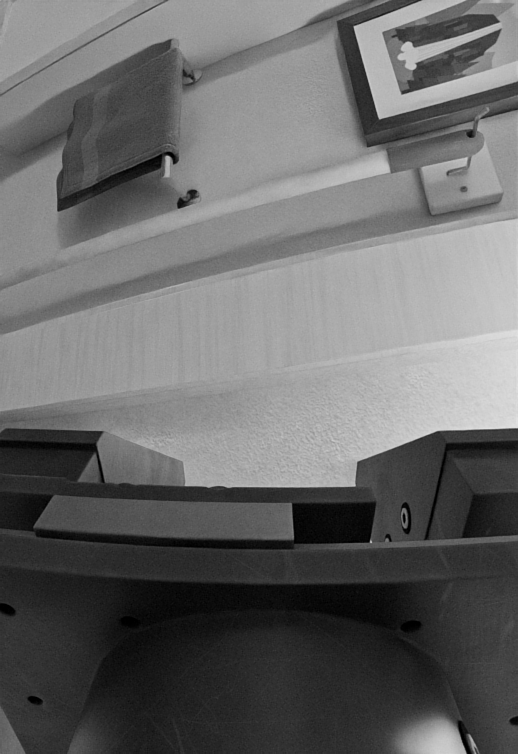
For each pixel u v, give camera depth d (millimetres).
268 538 59
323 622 53
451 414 397
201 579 53
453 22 495
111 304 528
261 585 52
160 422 520
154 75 606
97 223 669
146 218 626
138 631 58
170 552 57
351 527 68
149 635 56
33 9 737
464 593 51
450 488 81
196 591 53
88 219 681
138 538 61
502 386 385
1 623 60
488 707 62
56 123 775
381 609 53
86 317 534
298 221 522
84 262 654
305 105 572
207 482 475
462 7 496
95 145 597
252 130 596
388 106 498
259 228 542
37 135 798
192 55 663
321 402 451
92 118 640
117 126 593
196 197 592
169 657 50
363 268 408
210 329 456
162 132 551
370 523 67
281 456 451
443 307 369
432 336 366
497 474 75
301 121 566
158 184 638
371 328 390
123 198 661
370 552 56
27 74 670
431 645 56
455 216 447
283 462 449
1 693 68
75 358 522
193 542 60
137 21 601
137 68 630
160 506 66
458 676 59
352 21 557
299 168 544
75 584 54
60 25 651
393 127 482
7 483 71
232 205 480
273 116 589
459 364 406
